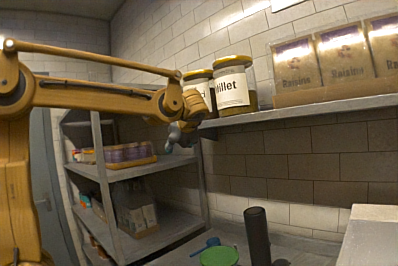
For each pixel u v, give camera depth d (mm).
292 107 479
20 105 272
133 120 1614
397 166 458
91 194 1556
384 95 317
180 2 1074
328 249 617
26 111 305
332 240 624
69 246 1491
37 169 1385
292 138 724
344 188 592
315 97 452
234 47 860
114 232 722
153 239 911
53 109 1502
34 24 1350
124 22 1612
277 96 526
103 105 374
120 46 1694
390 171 475
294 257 672
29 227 271
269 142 797
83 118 1455
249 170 881
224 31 885
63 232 1474
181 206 1273
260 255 565
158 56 1280
